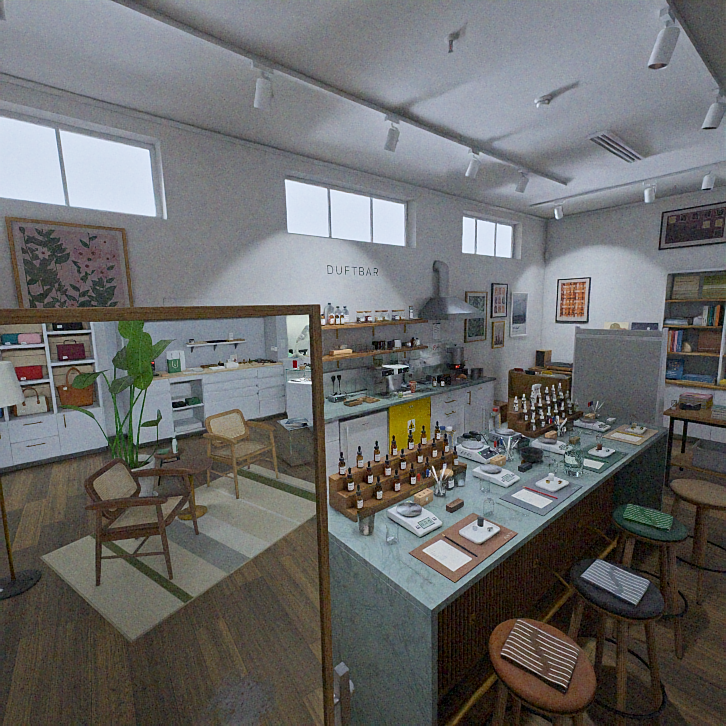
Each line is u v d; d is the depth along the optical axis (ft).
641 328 18.488
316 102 8.626
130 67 7.336
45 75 7.588
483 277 18.061
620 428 9.239
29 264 7.914
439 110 9.099
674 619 6.718
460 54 7.106
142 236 9.164
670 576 6.711
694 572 8.787
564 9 6.124
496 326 19.025
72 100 8.168
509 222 19.563
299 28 6.366
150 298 9.387
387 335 14.505
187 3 5.839
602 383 13.685
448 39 6.651
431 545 4.907
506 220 19.066
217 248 10.270
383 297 14.194
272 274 11.328
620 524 6.973
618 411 13.401
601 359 13.628
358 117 9.340
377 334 14.179
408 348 14.184
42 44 6.725
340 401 12.379
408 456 6.701
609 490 10.076
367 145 10.966
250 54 6.934
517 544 4.960
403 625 4.273
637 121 10.001
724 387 15.463
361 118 9.393
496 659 4.348
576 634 5.725
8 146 8.005
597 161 12.744
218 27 6.325
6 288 7.790
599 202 18.081
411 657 4.226
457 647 6.144
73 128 8.546
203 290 10.144
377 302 14.031
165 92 8.167
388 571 4.471
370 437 11.782
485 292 18.111
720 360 15.825
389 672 4.560
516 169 13.256
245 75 7.603
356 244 13.176
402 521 5.325
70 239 8.281
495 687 6.242
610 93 8.610
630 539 6.912
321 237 12.764
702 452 12.324
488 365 19.038
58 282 8.222
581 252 20.186
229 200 10.353
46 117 8.183
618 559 7.613
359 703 5.134
